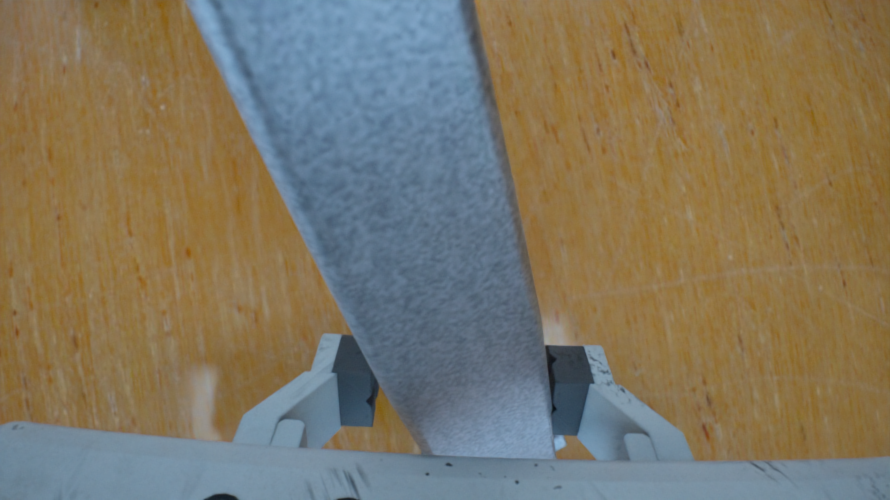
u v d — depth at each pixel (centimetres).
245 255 19.9
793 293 21.6
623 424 12.8
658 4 22.4
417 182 6.9
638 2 22.3
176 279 19.6
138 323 19.3
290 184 6.2
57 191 19.5
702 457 20.6
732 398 21.0
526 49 21.6
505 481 9.9
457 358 10.0
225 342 19.5
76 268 19.3
